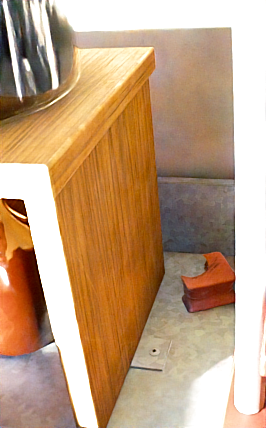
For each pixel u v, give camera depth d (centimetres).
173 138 61.7
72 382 41.6
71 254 36.8
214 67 56.7
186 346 53.4
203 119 59.7
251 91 31.4
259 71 30.8
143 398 48.3
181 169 63.3
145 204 53.8
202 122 59.9
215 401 47.2
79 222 37.9
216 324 55.6
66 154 33.9
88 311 40.3
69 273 36.6
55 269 36.4
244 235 36.3
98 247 41.7
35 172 31.9
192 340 54.0
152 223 56.8
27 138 35.4
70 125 36.6
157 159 63.4
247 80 31.3
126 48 52.4
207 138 60.7
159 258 60.4
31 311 51.9
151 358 52.0
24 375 51.7
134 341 52.6
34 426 46.4
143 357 52.2
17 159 32.7
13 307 50.9
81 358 40.0
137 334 53.5
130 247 49.7
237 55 31.0
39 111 39.5
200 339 54.0
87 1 56.5
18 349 53.2
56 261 36.1
